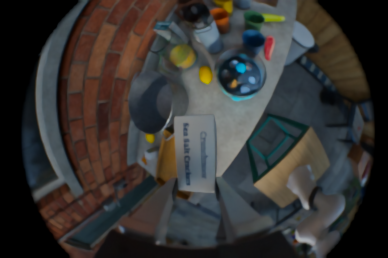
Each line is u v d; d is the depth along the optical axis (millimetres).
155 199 84
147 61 423
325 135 817
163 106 548
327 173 844
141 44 346
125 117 524
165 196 90
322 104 759
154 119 519
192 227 2382
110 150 513
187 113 518
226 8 238
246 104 413
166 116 557
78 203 285
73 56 112
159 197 87
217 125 481
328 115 736
